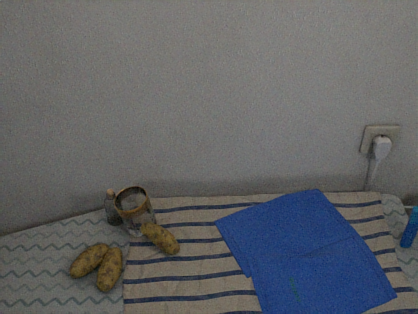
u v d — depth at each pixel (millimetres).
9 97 1052
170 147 1169
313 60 1024
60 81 1031
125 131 1129
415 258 1089
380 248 1107
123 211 1057
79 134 1129
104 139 1143
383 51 1016
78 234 1132
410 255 1095
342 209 1193
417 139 1186
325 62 1028
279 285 1029
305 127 1145
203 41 982
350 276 1046
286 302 1000
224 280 1042
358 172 1254
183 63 1015
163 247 1063
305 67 1034
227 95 1074
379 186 1293
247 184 1266
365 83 1069
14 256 1086
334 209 1187
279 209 1185
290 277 1041
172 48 990
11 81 1025
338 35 987
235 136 1154
